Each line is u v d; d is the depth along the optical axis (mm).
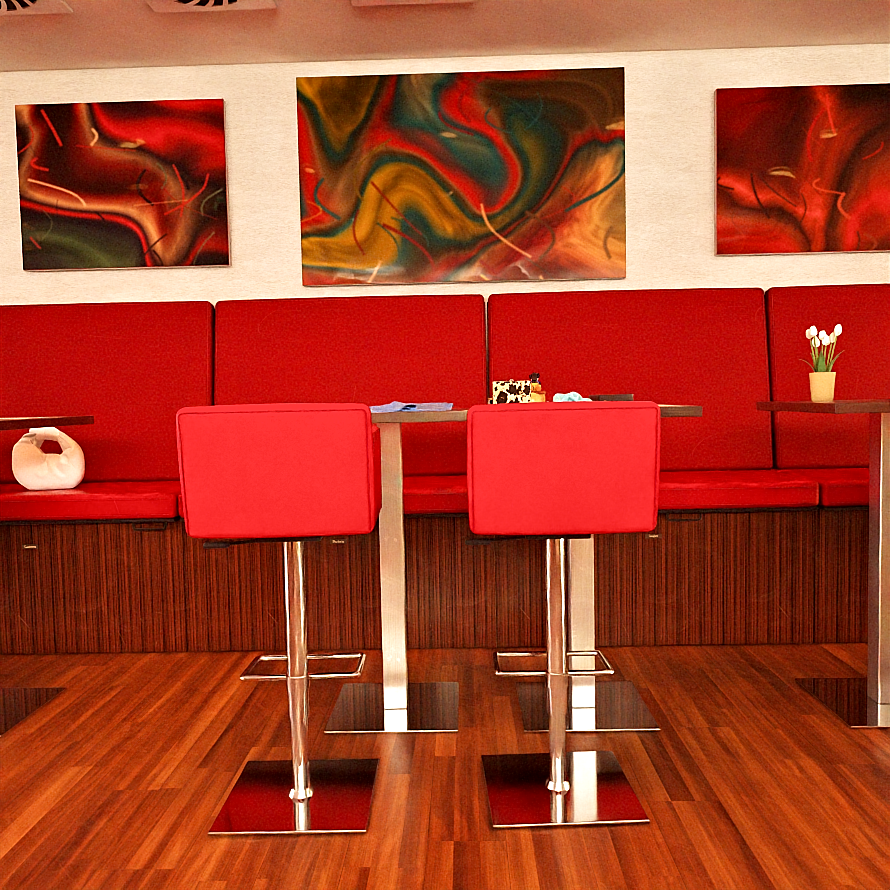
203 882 1820
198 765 2407
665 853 1896
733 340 3848
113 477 3876
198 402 3895
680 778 2262
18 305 3968
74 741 2597
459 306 3900
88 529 3474
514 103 3883
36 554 3486
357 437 1917
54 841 2004
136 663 3363
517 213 3913
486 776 2271
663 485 3335
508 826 2012
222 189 3941
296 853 1929
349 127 3908
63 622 3501
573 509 1960
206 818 2100
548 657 2179
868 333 3831
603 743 2499
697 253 3956
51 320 3946
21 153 3954
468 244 3928
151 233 3962
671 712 2729
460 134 3898
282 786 2238
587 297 3886
